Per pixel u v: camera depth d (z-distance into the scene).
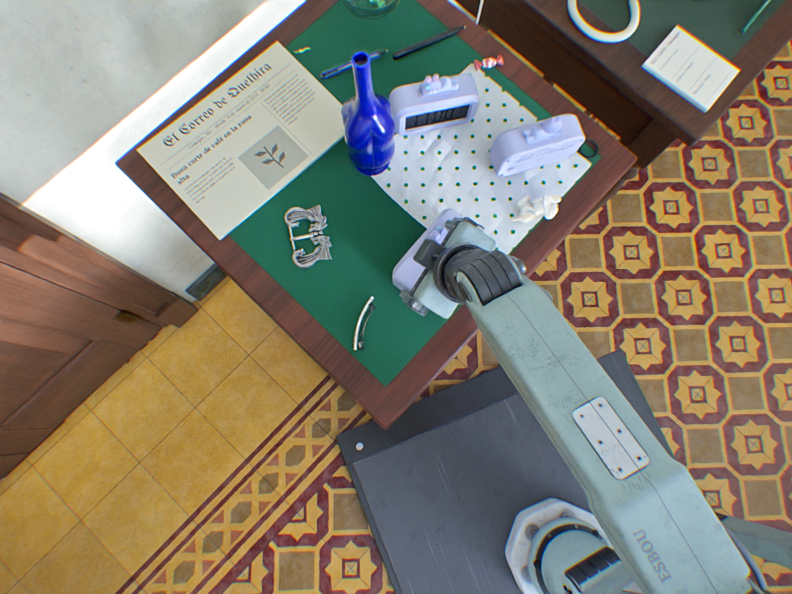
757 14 0.917
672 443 1.514
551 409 0.472
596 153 0.898
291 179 0.870
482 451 0.986
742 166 1.701
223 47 0.910
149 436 1.473
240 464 1.465
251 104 0.893
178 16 0.793
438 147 0.895
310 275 0.843
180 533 1.424
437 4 0.954
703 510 0.428
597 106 1.024
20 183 0.790
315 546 1.428
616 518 0.426
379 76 0.920
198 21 0.828
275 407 1.499
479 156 0.893
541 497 0.972
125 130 0.874
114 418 1.480
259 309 1.556
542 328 0.507
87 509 1.429
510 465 0.982
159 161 0.865
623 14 0.915
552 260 1.615
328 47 0.928
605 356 1.030
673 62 0.889
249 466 1.465
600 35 0.891
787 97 1.758
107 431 1.472
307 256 0.846
